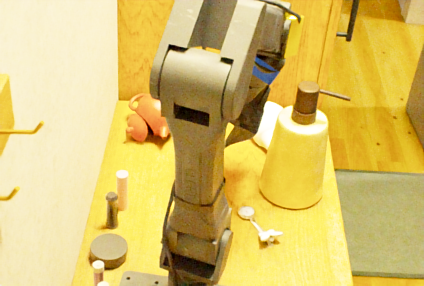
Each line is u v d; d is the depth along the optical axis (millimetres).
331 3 1250
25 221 698
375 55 3302
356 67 3202
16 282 680
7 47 590
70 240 962
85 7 946
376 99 3002
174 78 711
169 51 720
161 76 715
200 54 718
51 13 745
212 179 806
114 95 1322
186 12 726
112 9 1209
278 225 1117
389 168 2633
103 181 1170
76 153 959
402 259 2257
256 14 715
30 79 676
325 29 1281
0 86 535
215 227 863
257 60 986
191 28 720
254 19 713
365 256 2255
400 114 2925
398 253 2277
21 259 693
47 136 770
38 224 757
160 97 729
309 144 1081
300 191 1127
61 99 831
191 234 879
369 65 3225
